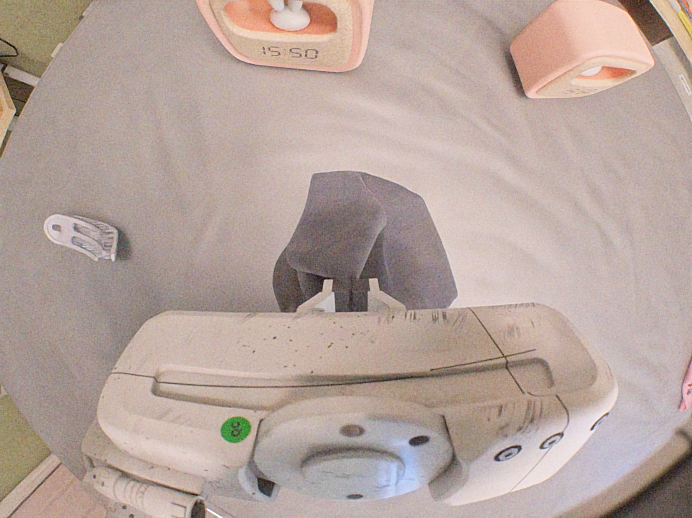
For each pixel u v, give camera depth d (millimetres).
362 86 225
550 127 234
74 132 214
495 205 244
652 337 279
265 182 235
